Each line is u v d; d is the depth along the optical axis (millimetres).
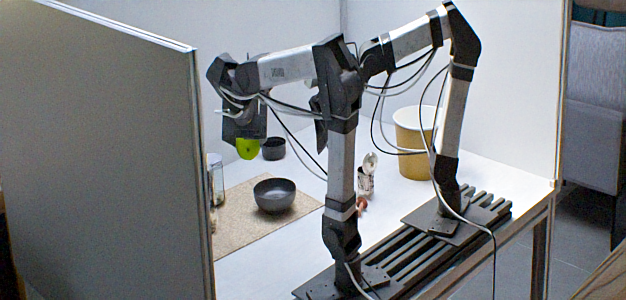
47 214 1764
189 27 2307
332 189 1675
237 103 1766
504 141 2395
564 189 4306
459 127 1930
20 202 1881
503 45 2324
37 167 1749
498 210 2054
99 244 1583
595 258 3670
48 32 1549
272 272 1927
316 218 2162
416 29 1861
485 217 2010
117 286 1560
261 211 2204
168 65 1233
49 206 1744
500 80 2358
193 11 2308
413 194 2261
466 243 1963
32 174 1781
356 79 1618
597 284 513
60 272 1780
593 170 3632
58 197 1693
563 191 4286
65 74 1531
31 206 1830
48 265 1829
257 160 2528
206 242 1293
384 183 2334
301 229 2111
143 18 2183
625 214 3476
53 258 1795
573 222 3979
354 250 1714
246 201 2264
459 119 1924
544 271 2320
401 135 2318
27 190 1828
